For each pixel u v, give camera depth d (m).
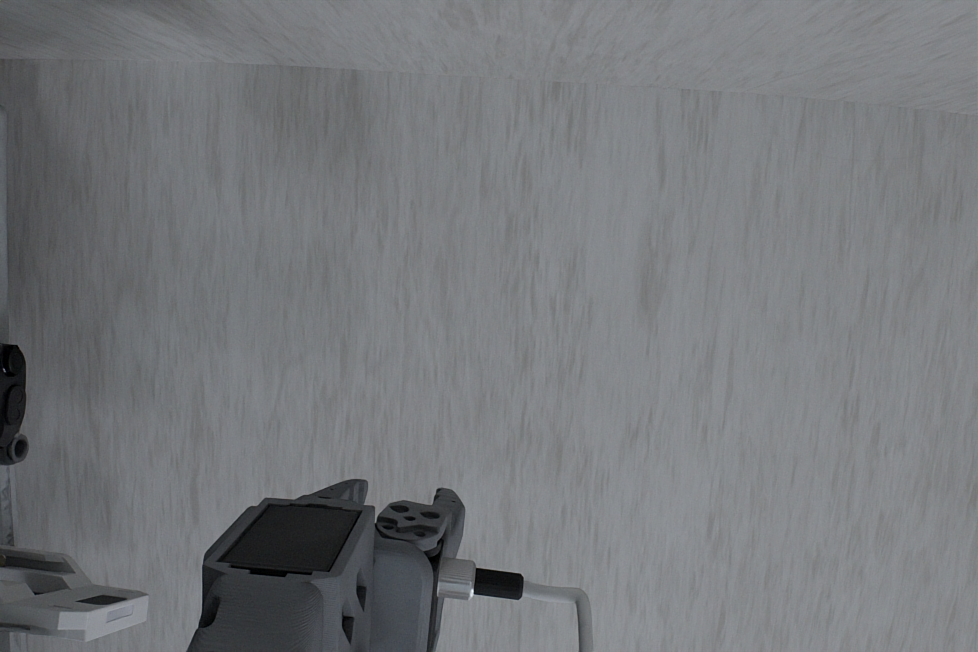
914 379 0.504
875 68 0.388
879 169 0.488
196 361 0.524
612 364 0.512
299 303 0.516
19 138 0.509
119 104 0.503
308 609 0.136
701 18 0.329
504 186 0.499
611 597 0.534
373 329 0.516
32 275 0.521
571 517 0.527
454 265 0.508
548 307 0.509
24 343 0.528
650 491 0.522
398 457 0.527
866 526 0.519
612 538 0.528
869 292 0.498
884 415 0.509
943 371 0.503
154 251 0.515
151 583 0.548
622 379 0.513
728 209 0.495
